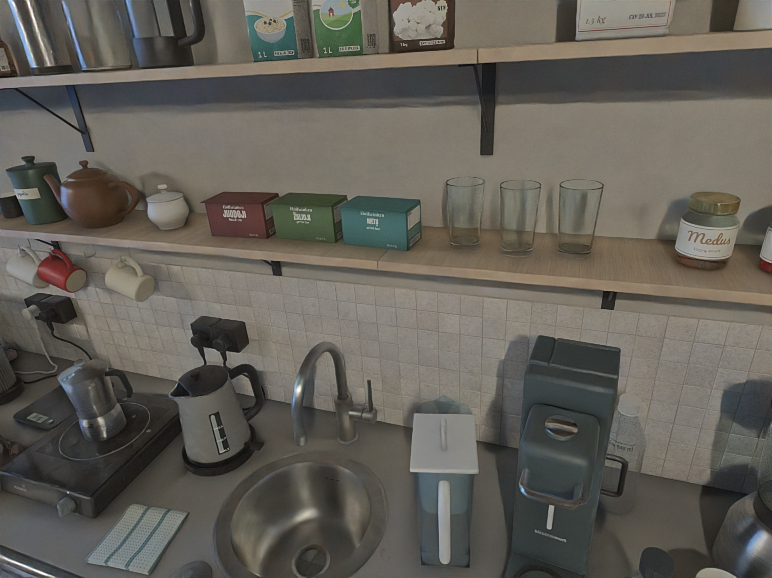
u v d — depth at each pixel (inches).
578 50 24.63
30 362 66.69
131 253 54.19
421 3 28.28
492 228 39.10
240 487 45.01
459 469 32.36
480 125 36.08
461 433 35.32
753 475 40.25
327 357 50.55
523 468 27.40
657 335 37.99
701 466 41.50
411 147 38.52
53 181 46.48
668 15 24.86
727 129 31.15
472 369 45.15
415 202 36.35
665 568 25.28
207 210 40.78
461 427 35.87
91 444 47.68
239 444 47.34
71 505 42.34
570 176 35.49
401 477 45.02
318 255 36.36
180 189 48.06
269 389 55.60
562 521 33.50
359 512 46.33
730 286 28.21
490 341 43.24
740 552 32.93
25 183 46.27
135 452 46.35
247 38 39.24
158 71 33.26
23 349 69.42
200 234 42.41
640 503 41.02
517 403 45.05
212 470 46.13
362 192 41.60
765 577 31.77
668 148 32.68
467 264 33.25
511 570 35.60
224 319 53.01
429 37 29.01
